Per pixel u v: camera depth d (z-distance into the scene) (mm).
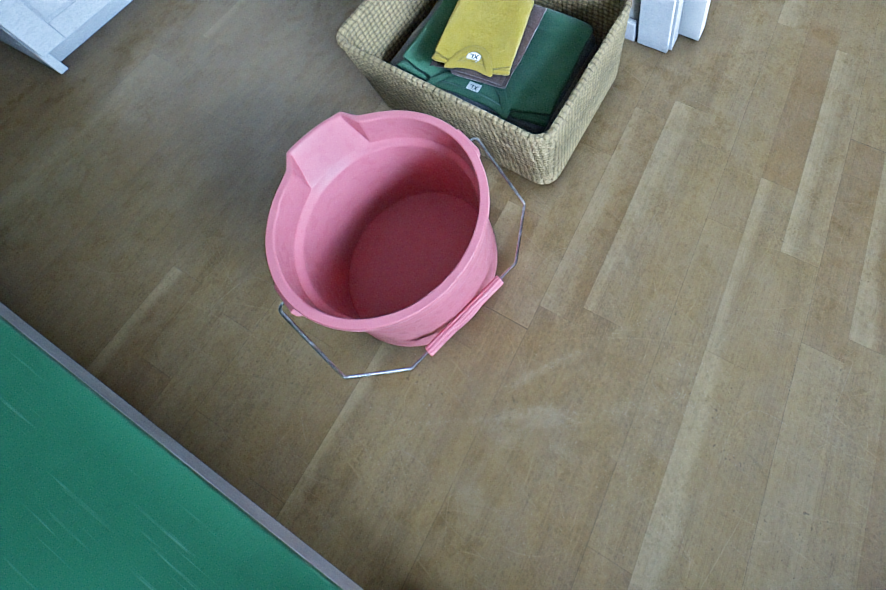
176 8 1365
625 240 1038
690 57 1260
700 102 1196
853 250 1020
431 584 778
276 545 625
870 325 950
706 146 1140
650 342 943
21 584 607
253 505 680
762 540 798
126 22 1343
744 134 1153
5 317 777
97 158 1146
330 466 854
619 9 1104
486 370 924
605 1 1112
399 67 1096
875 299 973
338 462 857
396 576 783
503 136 963
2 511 644
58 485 658
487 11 1107
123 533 633
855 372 912
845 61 1247
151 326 968
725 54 1263
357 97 1217
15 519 640
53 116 1203
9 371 726
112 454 675
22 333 759
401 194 1070
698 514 815
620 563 787
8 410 702
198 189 1106
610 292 988
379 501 830
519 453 860
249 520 638
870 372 911
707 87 1216
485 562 790
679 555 790
